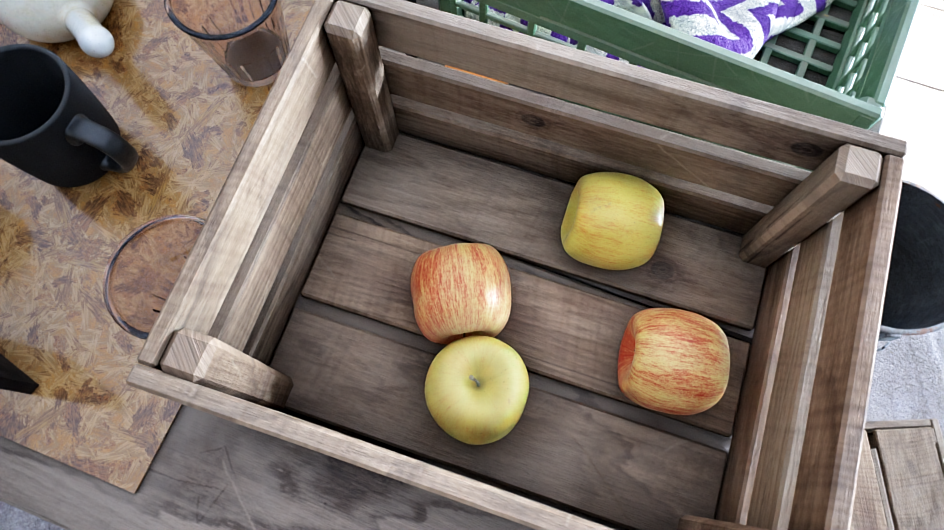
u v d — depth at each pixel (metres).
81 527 0.490
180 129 0.587
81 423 0.509
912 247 1.229
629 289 0.537
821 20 0.619
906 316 1.209
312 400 0.508
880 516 0.981
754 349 0.517
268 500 0.496
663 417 0.515
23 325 0.533
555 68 0.428
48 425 0.509
